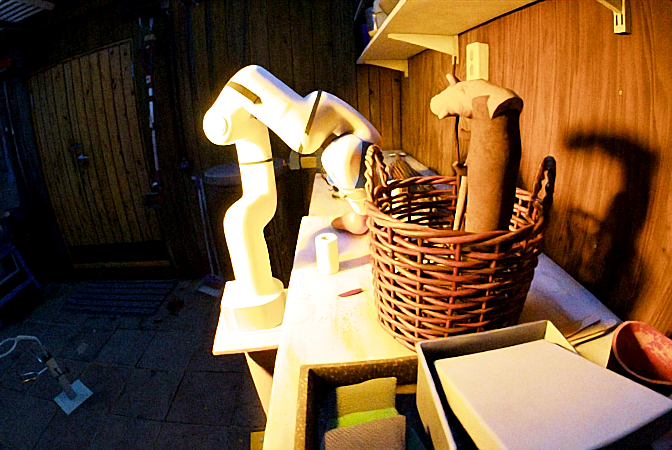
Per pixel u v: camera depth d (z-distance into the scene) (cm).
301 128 52.0
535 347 27.5
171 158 211.2
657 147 35.4
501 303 38.8
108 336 175.3
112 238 232.2
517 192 49.1
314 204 112.9
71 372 140.5
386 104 209.9
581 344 41.2
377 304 50.9
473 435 18.3
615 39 38.9
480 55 85.5
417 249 36.7
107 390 133.8
